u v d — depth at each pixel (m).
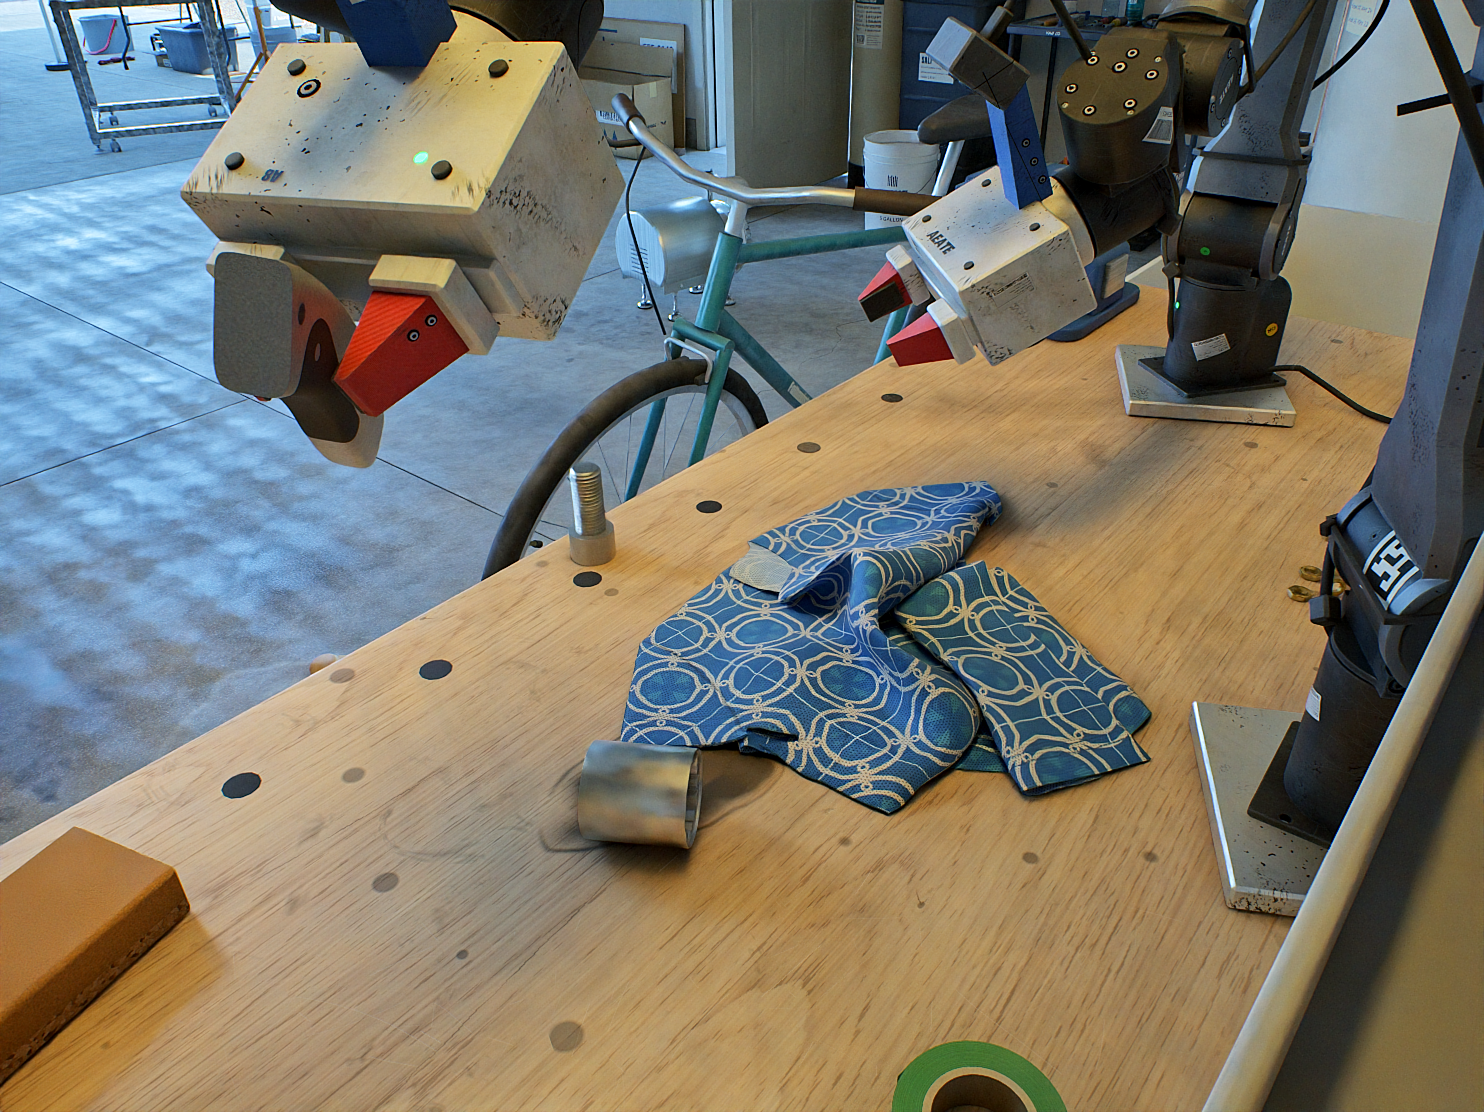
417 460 2.845
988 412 0.930
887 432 0.899
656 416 1.757
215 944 0.479
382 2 0.331
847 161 5.325
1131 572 0.720
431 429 3.001
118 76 8.117
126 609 2.287
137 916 0.465
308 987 0.460
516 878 0.508
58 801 1.818
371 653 0.654
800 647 0.632
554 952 0.473
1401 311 1.595
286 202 0.330
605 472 2.780
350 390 0.319
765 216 4.762
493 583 0.716
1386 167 1.639
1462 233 0.385
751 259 1.683
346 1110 0.414
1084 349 1.047
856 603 0.614
